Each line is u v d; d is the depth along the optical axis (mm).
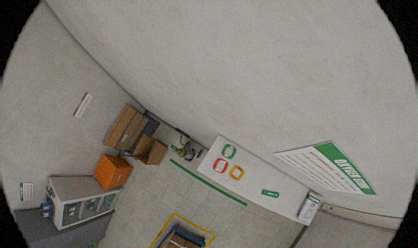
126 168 1701
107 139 1442
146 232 1634
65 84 610
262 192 628
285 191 628
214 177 661
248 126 401
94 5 137
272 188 637
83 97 874
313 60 104
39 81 330
